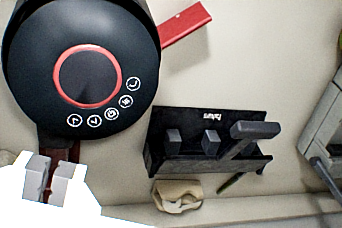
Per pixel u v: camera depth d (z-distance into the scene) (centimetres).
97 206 13.4
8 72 30.2
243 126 55.0
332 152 78.6
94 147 73.1
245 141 61.0
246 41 67.2
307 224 102.7
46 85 32.0
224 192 97.8
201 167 72.6
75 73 32.0
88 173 77.4
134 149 76.9
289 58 73.1
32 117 33.7
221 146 79.6
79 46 30.6
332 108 79.1
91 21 29.4
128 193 85.8
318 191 113.1
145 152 75.3
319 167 80.4
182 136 76.8
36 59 30.1
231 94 74.8
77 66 31.7
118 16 29.8
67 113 34.6
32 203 11.2
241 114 78.7
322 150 81.9
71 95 33.4
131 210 87.1
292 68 75.2
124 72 33.4
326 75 79.6
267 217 97.9
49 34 29.1
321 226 103.5
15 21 29.1
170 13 58.9
